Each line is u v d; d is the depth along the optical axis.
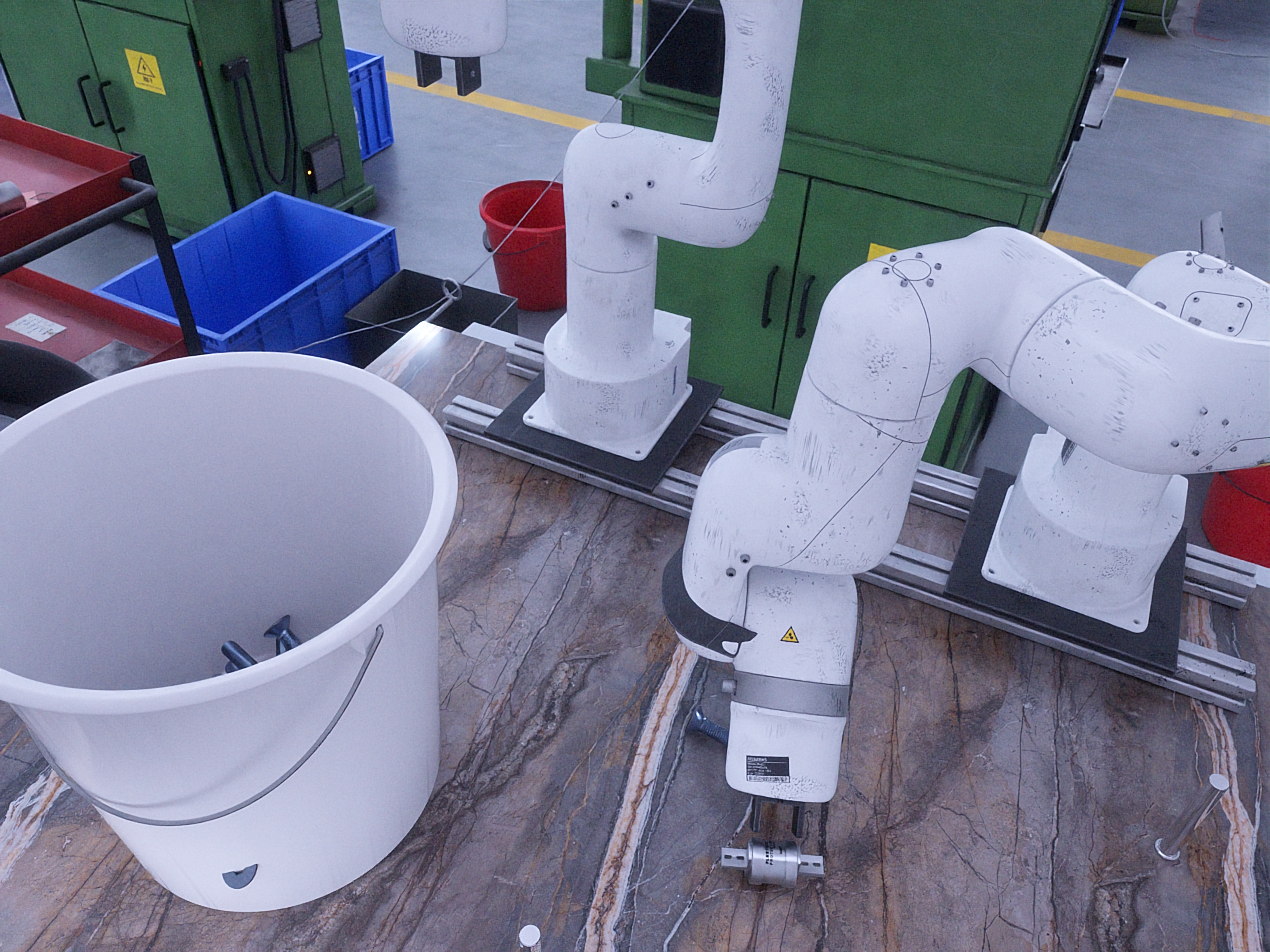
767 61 0.687
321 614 0.774
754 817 0.653
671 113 2.037
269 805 0.546
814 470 0.568
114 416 0.624
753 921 0.643
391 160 3.587
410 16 0.529
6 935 0.621
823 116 1.900
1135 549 0.757
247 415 0.662
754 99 0.702
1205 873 0.679
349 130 3.107
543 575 0.864
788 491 0.580
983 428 2.524
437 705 0.667
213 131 2.673
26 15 2.757
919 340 0.507
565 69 4.339
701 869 0.668
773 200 2.030
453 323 2.673
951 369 0.526
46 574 0.612
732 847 0.681
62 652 0.628
